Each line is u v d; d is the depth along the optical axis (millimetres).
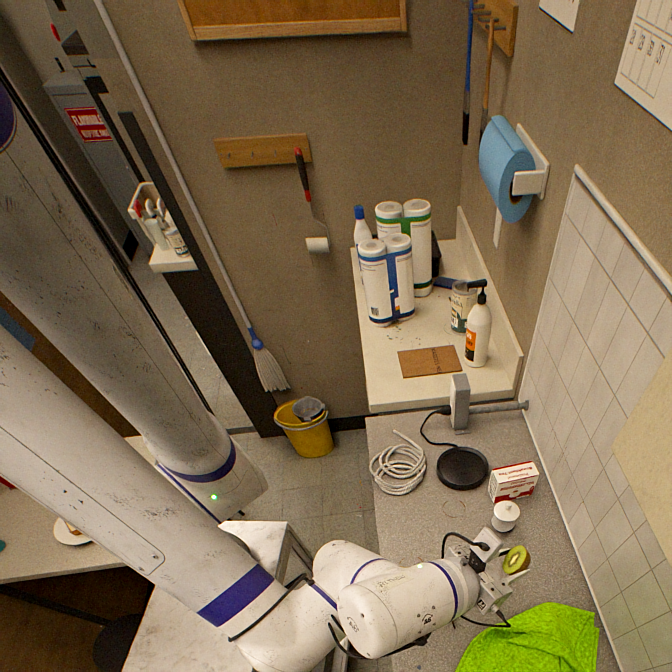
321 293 1572
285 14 961
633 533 613
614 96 516
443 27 1021
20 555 1022
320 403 1962
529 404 978
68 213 286
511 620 734
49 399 226
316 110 1119
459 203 1371
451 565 386
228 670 748
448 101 1143
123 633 1235
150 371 413
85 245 304
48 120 2507
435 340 1174
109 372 390
